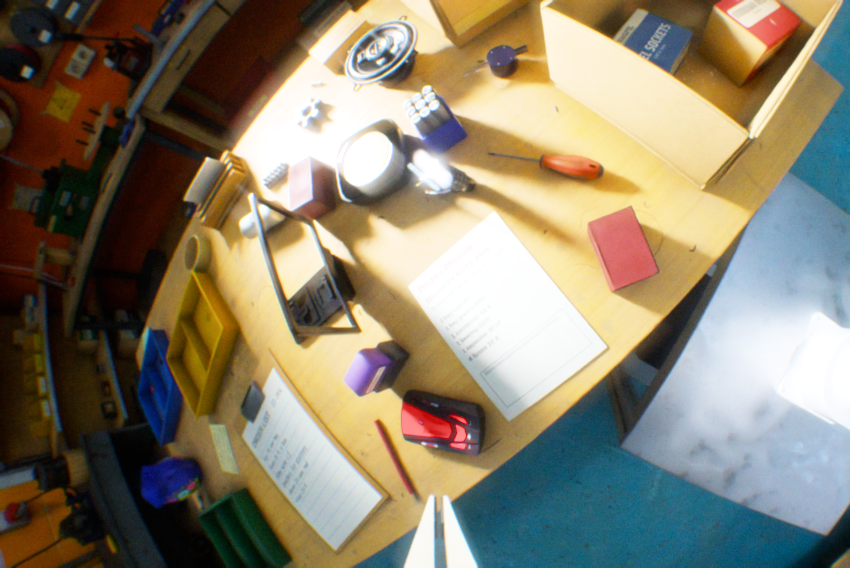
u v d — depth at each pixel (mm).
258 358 407
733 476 356
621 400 520
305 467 366
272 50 1401
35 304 601
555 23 280
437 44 450
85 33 461
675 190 373
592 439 1109
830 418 297
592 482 1080
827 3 261
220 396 409
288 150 459
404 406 350
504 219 391
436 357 375
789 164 361
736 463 359
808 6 286
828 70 1213
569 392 352
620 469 1078
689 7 408
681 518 1010
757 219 407
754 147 370
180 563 681
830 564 841
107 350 910
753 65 329
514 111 413
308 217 412
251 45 1264
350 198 378
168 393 386
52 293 749
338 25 445
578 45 289
